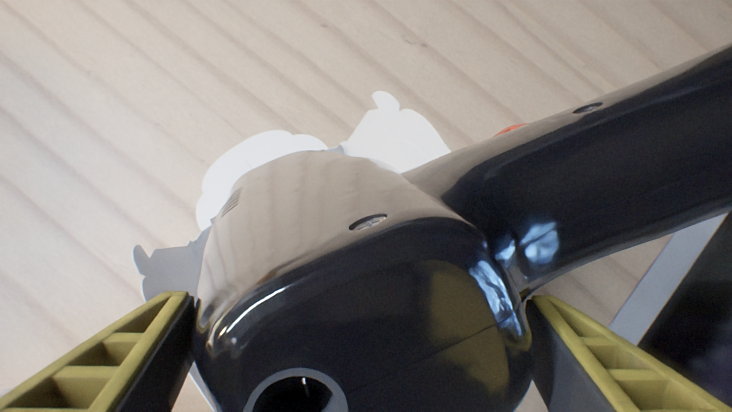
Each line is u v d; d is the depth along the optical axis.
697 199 0.105
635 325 0.491
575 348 0.088
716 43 0.533
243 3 0.503
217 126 0.485
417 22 0.513
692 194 0.104
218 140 0.484
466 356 0.082
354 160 0.147
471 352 0.082
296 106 0.493
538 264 0.105
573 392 0.085
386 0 0.514
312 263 0.078
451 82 0.507
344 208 0.098
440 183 0.107
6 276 0.454
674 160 0.102
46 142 0.472
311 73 0.498
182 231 0.470
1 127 0.471
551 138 0.111
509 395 0.084
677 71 0.117
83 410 0.069
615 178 0.104
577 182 0.104
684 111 0.104
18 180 0.466
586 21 0.526
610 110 0.111
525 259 0.102
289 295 0.076
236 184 0.196
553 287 0.487
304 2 0.508
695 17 0.536
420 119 0.306
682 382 0.079
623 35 0.527
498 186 0.104
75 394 0.077
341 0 0.511
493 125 0.504
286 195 0.130
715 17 0.537
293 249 0.086
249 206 0.137
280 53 0.499
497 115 0.506
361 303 0.078
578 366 0.085
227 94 0.490
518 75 0.513
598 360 0.091
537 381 0.101
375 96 0.328
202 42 0.495
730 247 0.922
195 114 0.485
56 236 0.462
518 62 0.515
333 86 0.498
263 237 0.101
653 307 0.494
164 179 0.475
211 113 0.487
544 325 0.098
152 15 0.495
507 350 0.083
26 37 0.484
